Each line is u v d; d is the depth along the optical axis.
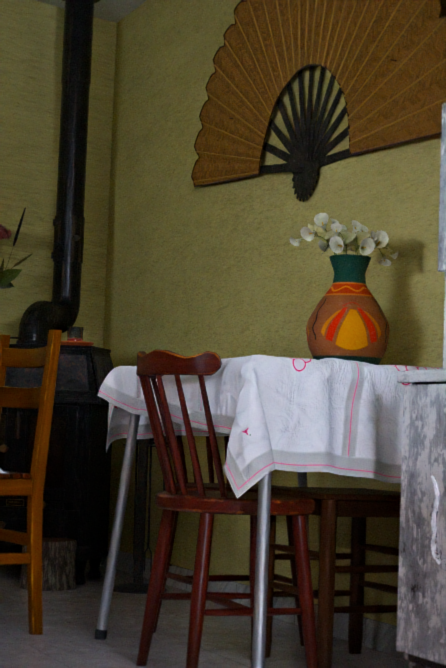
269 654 3.781
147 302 5.878
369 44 4.196
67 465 5.395
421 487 2.949
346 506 3.528
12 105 6.084
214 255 5.253
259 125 4.888
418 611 2.930
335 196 4.397
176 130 5.693
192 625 3.272
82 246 6.013
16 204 6.085
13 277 5.651
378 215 4.141
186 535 5.335
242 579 4.110
